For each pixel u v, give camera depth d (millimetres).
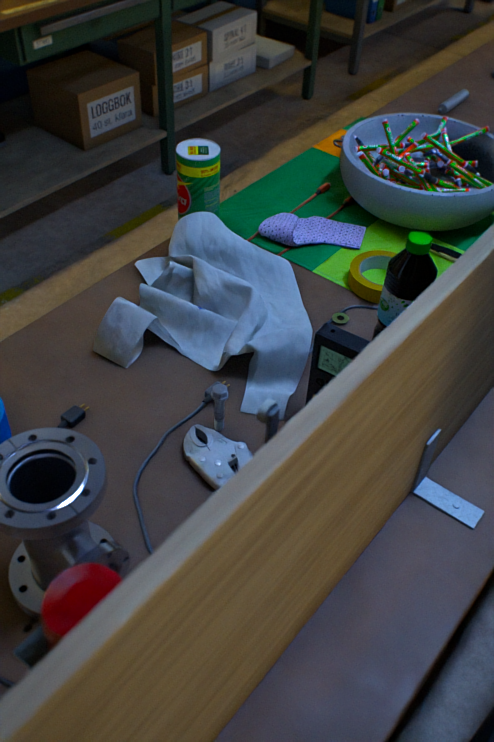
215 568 449
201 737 615
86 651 365
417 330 564
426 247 888
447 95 1689
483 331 769
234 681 616
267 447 465
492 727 806
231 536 445
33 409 934
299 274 1166
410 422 693
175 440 907
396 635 736
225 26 3073
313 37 3430
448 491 864
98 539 780
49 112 2787
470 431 940
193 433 895
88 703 389
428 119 1376
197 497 847
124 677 413
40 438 682
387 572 787
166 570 399
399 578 783
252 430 925
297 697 688
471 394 889
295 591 640
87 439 683
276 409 541
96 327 1053
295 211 1298
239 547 467
